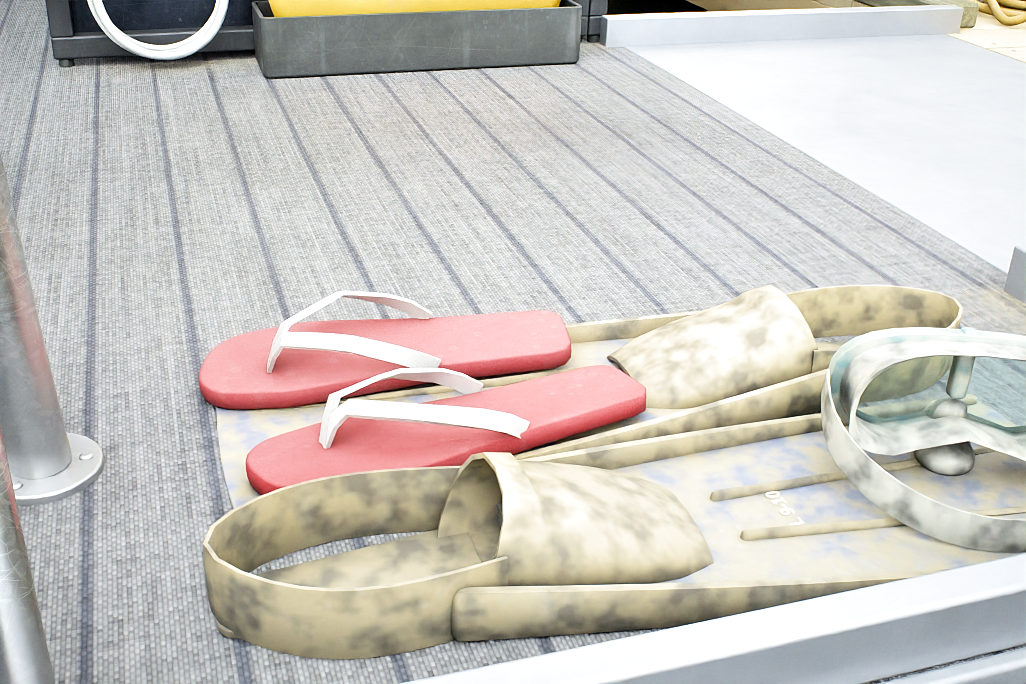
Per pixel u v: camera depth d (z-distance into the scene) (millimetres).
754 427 751
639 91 1571
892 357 689
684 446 731
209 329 894
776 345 792
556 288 982
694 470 717
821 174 1278
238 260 1016
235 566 614
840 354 717
